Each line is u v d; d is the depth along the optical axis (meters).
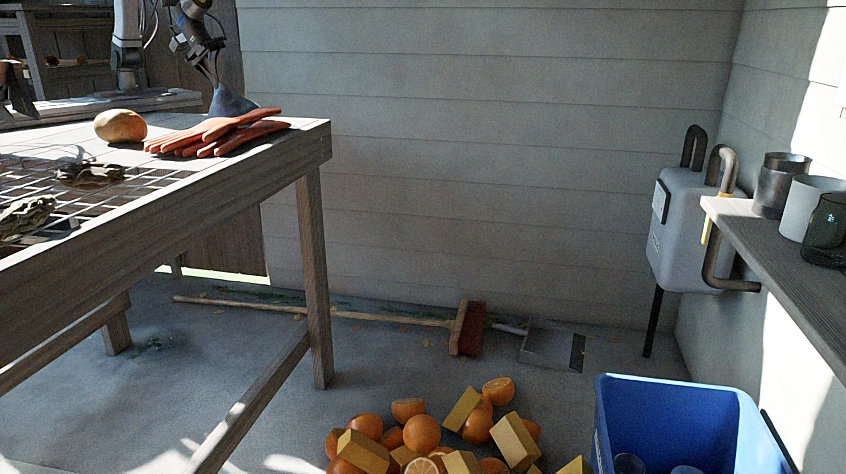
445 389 1.703
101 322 1.728
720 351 1.516
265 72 1.972
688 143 1.568
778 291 0.703
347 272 2.227
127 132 1.132
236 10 1.940
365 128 1.968
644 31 1.647
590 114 1.779
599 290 2.011
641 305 1.995
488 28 1.745
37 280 0.624
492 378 1.757
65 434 1.496
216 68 1.356
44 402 1.621
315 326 1.600
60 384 1.703
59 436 1.489
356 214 2.118
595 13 1.660
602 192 1.871
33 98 2.274
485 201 1.976
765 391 1.207
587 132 1.801
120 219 0.745
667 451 1.313
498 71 1.790
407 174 2.001
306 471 1.388
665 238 1.404
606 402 1.300
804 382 1.040
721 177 1.421
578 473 1.237
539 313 2.109
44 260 0.631
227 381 1.731
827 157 1.030
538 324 2.038
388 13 1.797
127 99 1.516
